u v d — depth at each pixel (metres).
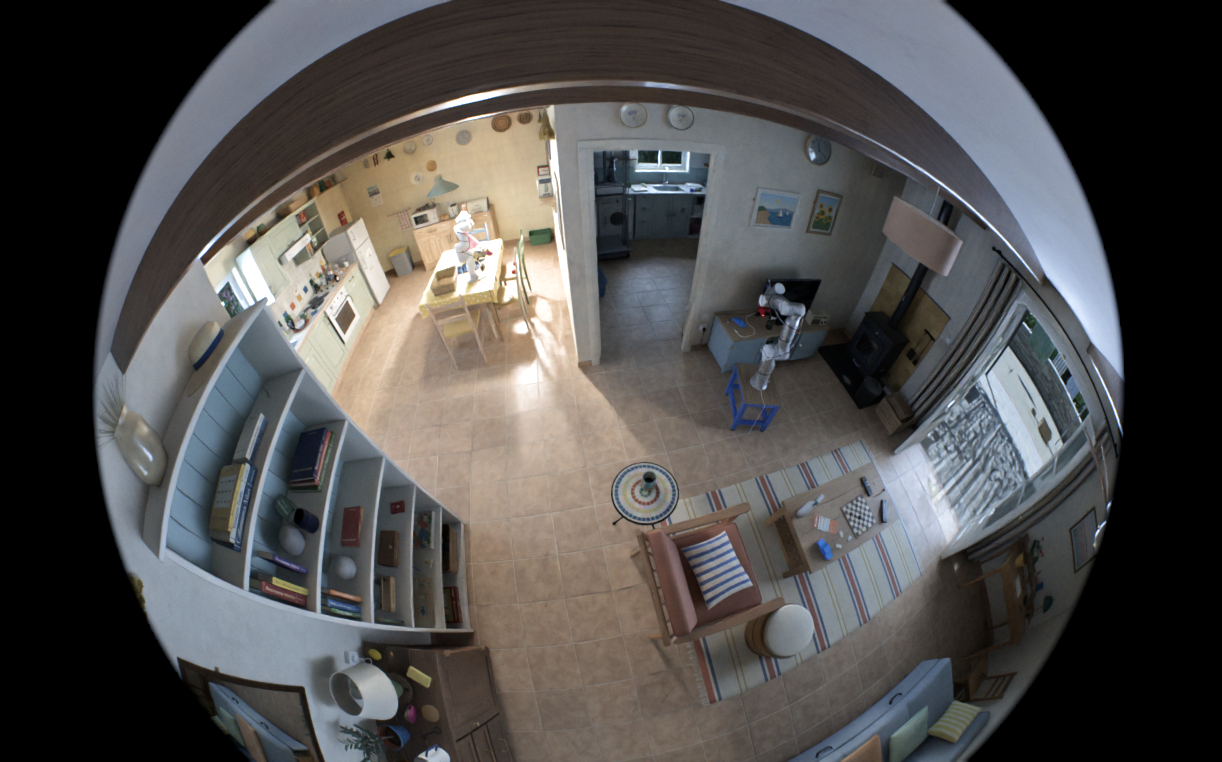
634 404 2.953
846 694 1.127
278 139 0.112
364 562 0.987
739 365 2.680
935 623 1.221
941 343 2.101
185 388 0.345
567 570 2.023
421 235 4.346
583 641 1.692
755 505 2.280
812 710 1.125
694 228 5.216
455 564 1.873
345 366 3.366
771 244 2.495
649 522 1.726
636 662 1.588
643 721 1.289
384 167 3.514
